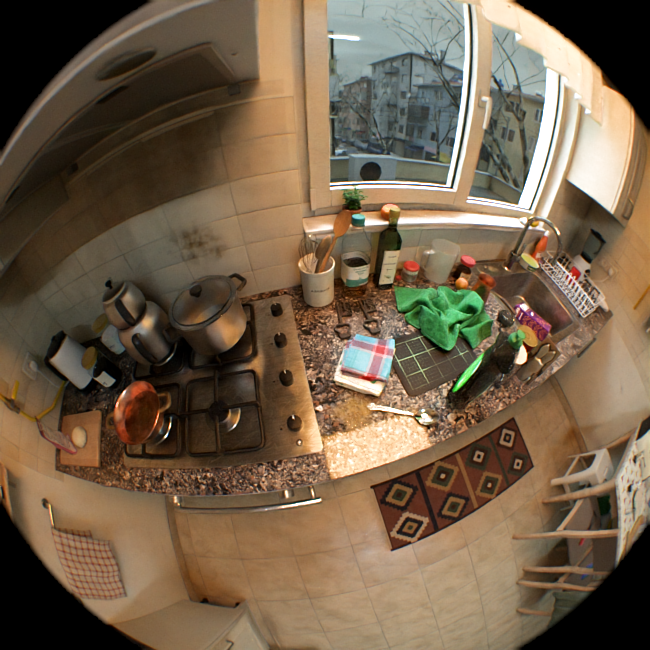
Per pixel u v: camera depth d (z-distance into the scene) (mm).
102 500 443
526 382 536
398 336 658
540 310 898
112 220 395
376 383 545
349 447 471
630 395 525
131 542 440
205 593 548
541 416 1239
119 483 344
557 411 1231
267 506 507
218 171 433
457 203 711
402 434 484
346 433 491
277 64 255
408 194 657
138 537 508
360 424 504
